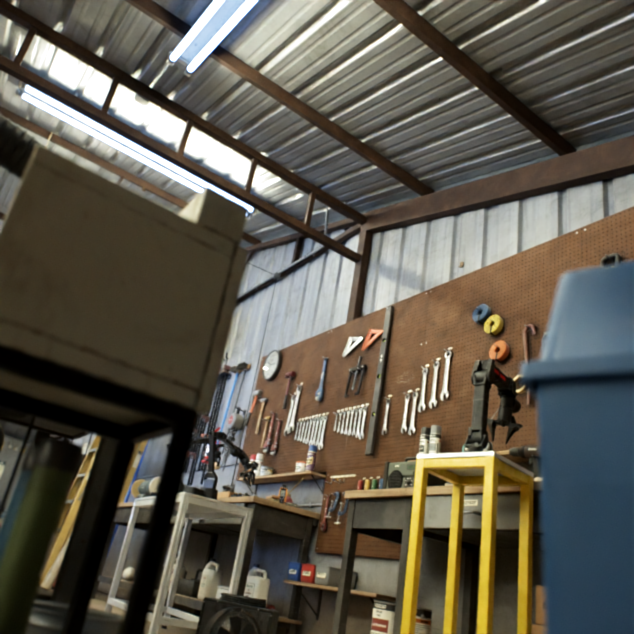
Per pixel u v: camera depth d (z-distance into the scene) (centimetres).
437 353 405.8
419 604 344.6
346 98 414.3
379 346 463.0
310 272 633.8
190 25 392.1
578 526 74.2
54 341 95.6
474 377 262.1
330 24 348.6
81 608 115.9
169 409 103.9
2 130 145.9
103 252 104.0
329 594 410.7
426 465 242.0
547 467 79.2
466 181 469.8
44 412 120.7
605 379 79.1
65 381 95.1
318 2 334.7
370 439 421.9
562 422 80.2
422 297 441.3
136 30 416.9
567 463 77.8
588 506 74.4
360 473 426.3
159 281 108.8
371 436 422.3
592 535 72.9
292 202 623.1
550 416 81.4
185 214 125.5
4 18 457.6
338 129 450.7
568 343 83.8
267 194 624.0
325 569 383.8
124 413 118.8
